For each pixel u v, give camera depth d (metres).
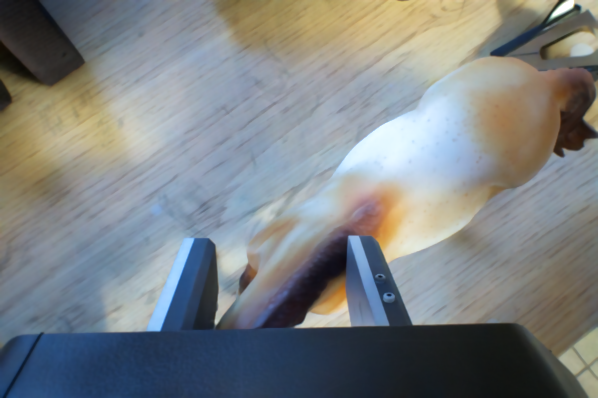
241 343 0.090
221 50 0.321
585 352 1.147
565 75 0.200
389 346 0.090
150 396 0.079
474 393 0.081
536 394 0.081
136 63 0.318
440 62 0.323
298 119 0.313
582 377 1.136
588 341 1.152
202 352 0.088
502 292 0.294
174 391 0.080
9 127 0.308
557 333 0.290
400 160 0.182
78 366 0.084
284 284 0.148
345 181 0.184
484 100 0.181
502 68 0.193
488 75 0.189
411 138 0.184
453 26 0.328
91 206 0.299
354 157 0.195
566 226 0.303
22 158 0.304
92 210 0.298
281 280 0.150
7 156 0.304
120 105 0.312
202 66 0.318
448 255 0.298
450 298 0.293
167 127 0.310
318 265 0.153
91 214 0.298
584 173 0.310
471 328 0.094
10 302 0.287
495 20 0.329
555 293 0.295
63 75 0.287
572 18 0.303
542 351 0.092
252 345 0.089
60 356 0.086
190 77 0.317
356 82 0.319
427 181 0.180
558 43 0.327
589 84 0.210
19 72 0.315
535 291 0.295
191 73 0.317
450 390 0.081
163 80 0.316
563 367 0.099
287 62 0.320
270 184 0.304
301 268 0.151
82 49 0.319
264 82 0.317
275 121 0.312
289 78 0.318
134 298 0.289
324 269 0.154
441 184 0.181
